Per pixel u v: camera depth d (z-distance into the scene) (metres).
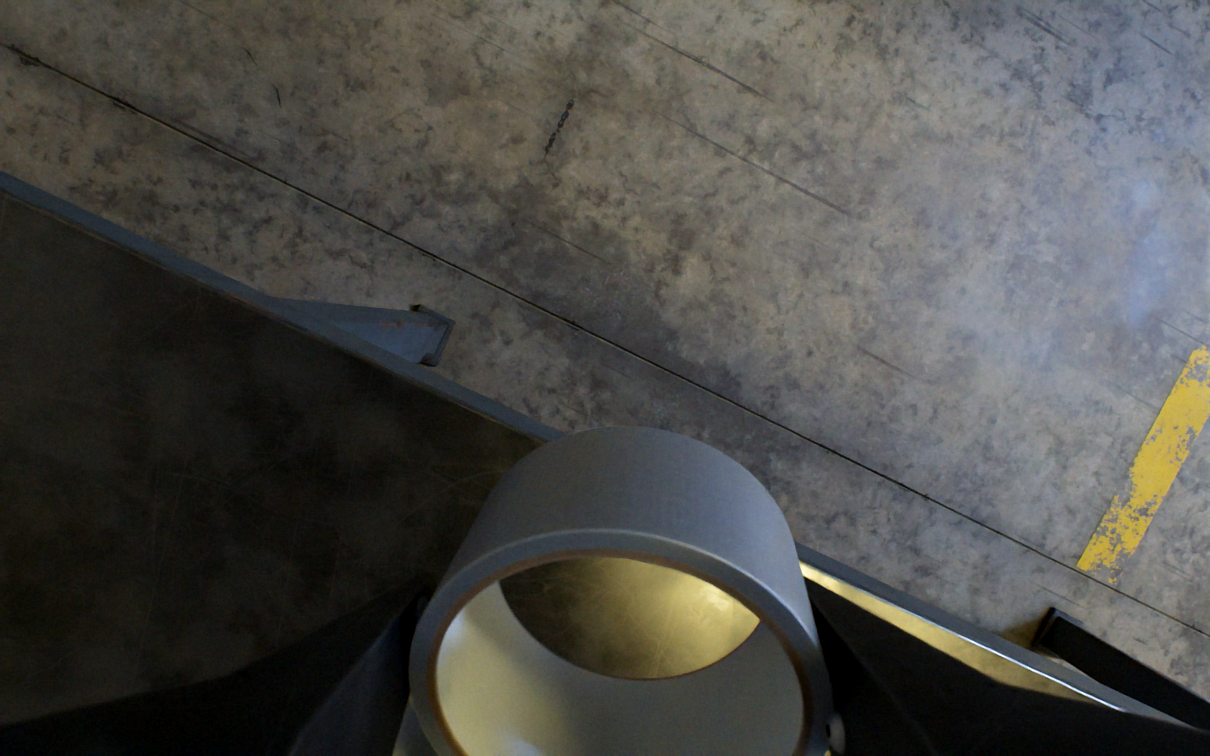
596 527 0.094
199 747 0.071
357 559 0.259
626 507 0.099
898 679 0.086
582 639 0.271
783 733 0.112
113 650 0.255
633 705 0.144
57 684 0.254
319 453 0.253
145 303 0.242
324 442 0.253
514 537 0.097
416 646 0.106
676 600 0.272
